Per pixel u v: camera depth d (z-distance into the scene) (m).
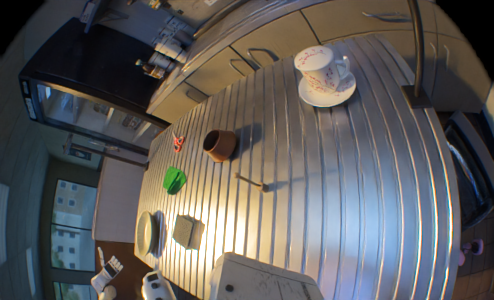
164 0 0.389
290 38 0.426
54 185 3.051
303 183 0.341
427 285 0.145
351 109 0.286
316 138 0.335
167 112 0.929
